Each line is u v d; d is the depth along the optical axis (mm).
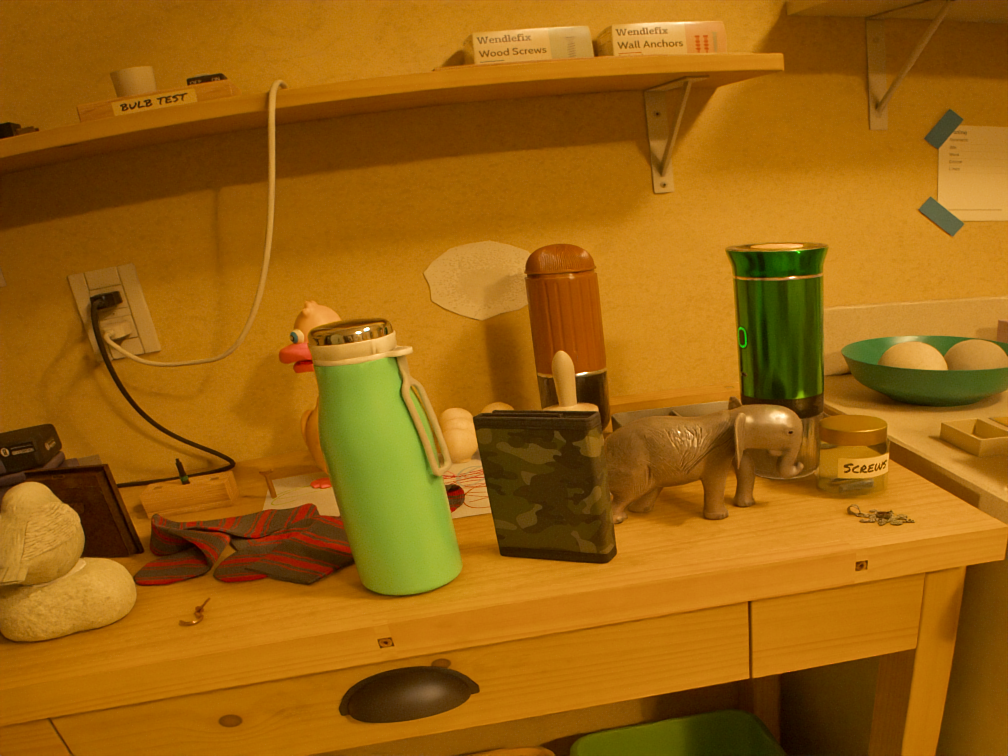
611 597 632
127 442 967
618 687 733
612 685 730
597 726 1366
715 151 902
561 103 842
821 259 669
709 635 720
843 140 916
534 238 927
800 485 773
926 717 832
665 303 1001
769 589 656
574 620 637
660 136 879
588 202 914
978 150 945
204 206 834
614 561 664
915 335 1064
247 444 1002
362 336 532
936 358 899
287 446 1014
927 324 1057
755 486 778
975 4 743
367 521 600
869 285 1032
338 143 825
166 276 869
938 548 665
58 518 603
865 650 764
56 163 766
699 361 1053
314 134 814
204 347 924
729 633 723
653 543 687
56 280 843
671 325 1019
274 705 676
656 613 648
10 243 808
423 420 583
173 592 689
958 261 1031
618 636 702
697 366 1056
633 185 911
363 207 871
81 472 727
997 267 1045
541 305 859
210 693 657
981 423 824
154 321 894
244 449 1004
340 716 694
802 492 758
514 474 638
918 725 836
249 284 894
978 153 947
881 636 758
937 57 870
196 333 913
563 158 879
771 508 731
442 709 680
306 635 604
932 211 984
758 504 741
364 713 674
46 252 823
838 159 929
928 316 1051
